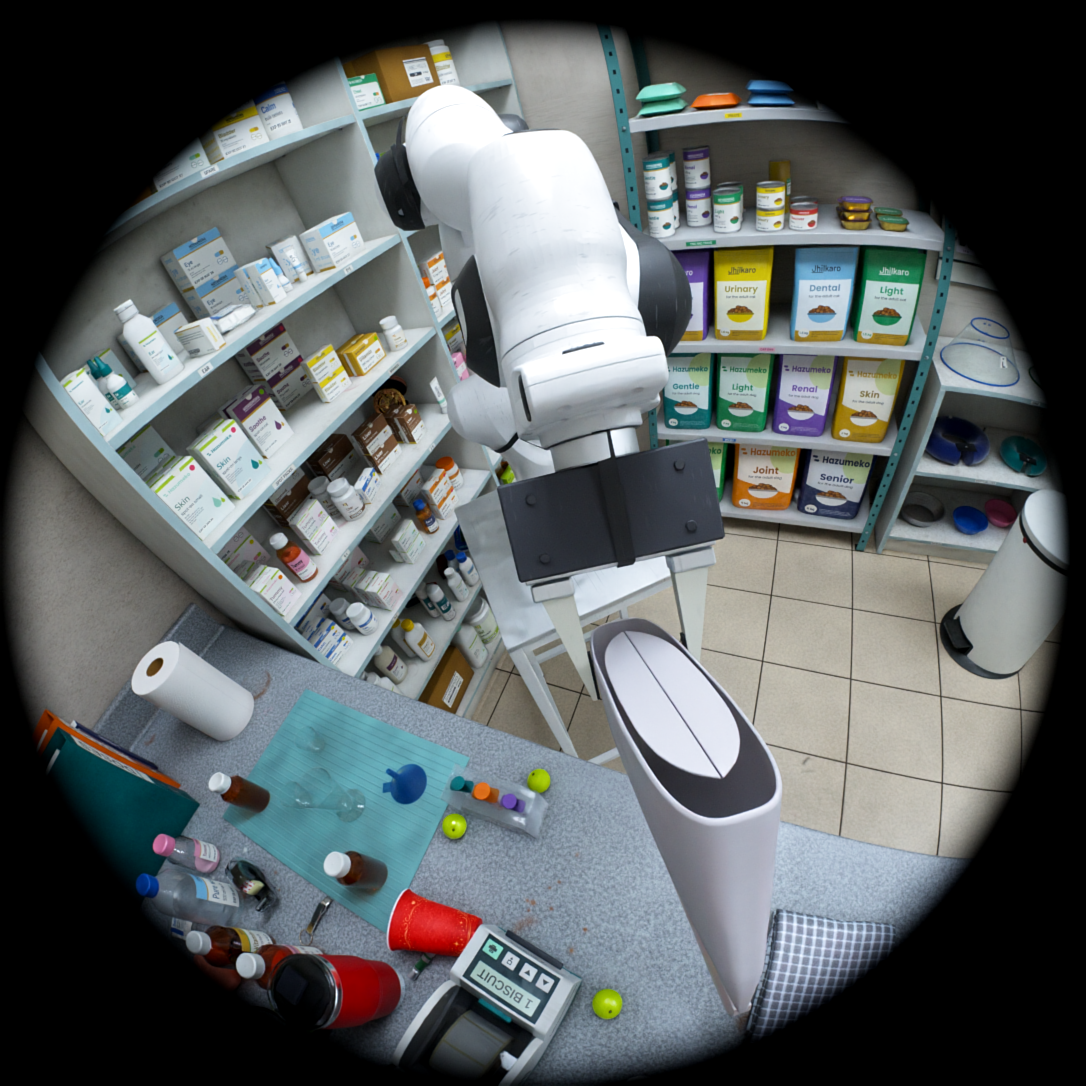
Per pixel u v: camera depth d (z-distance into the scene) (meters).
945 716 1.338
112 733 0.870
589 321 0.233
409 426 1.257
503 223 0.234
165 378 0.705
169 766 0.860
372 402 1.434
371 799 0.730
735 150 1.266
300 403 1.093
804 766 1.375
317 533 1.053
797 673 1.573
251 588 0.914
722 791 0.256
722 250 1.359
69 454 0.676
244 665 0.995
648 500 0.266
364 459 1.310
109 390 0.657
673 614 1.850
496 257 0.243
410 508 1.540
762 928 0.184
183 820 0.758
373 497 1.165
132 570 0.904
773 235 1.147
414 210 0.544
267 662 0.985
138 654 0.933
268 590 0.920
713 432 1.722
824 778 1.336
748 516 1.934
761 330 1.380
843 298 1.216
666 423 1.785
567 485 0.267
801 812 1.293
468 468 1.609
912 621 1.574
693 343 1.485
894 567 1.733
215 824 0.757
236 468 0.835
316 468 1.226
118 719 0.881
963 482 1.728
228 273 0.889
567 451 0.266
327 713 0.860
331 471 1.239
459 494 1.527
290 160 0.967
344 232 0.942
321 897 0.644
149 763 0.847
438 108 0.393
